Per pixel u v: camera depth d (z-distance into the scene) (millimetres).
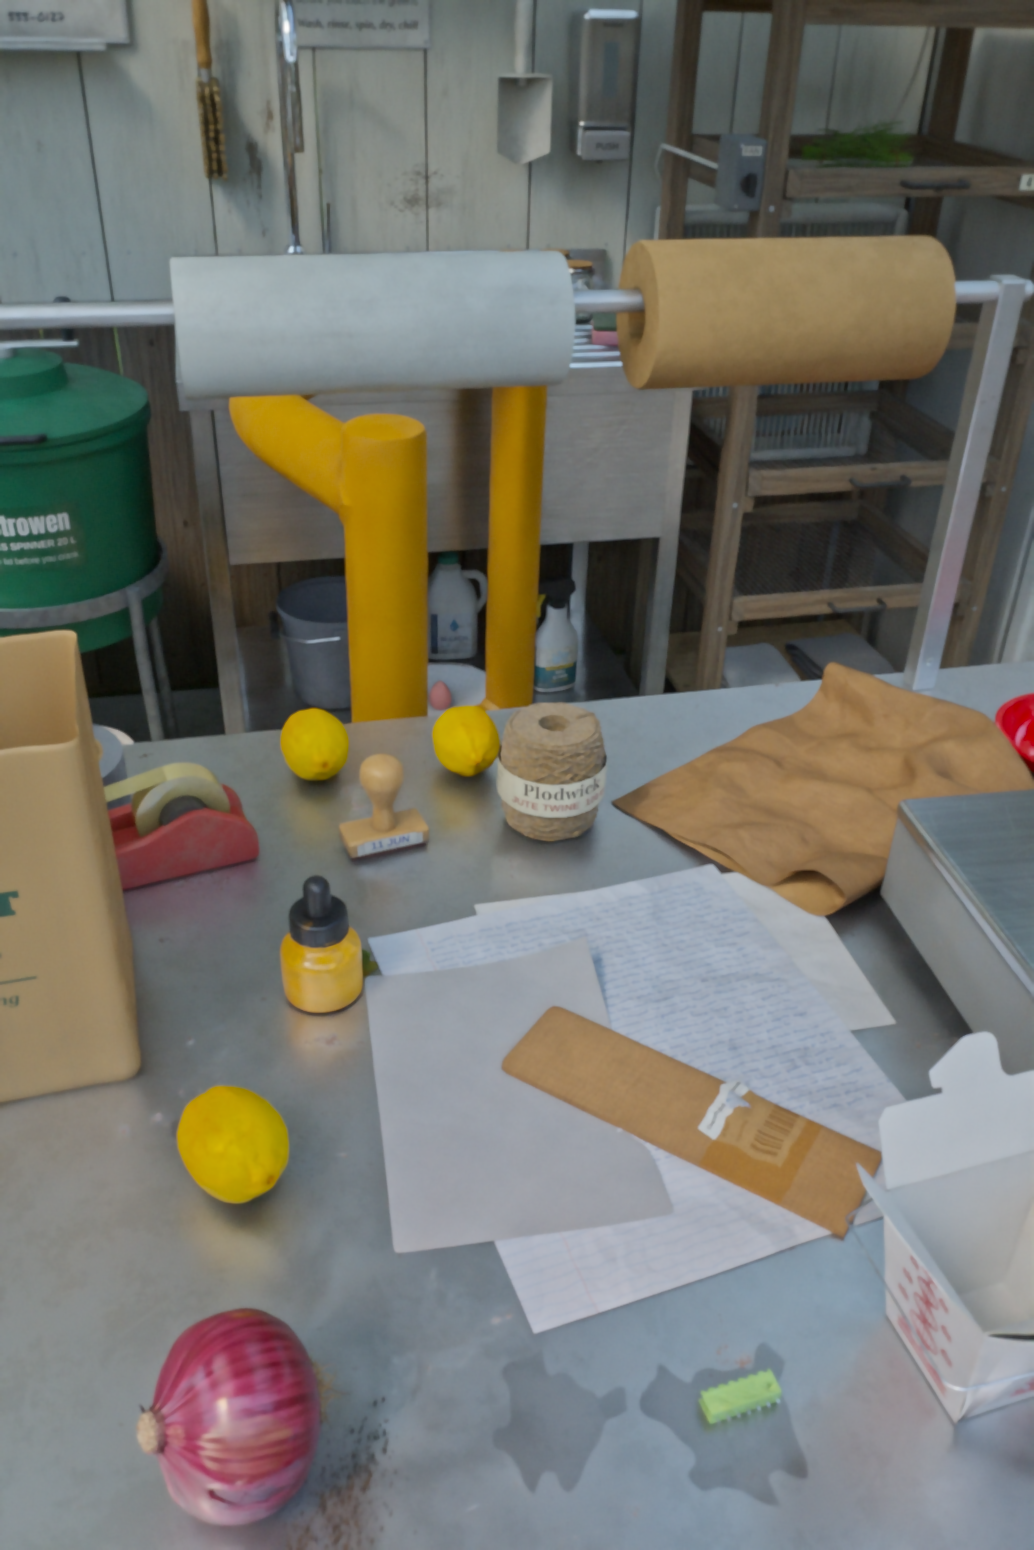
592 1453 566
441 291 864
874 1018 804
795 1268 649
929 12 1872
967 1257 625
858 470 2239
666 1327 619
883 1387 596
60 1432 568
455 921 874
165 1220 664
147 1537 531
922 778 987
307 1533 533
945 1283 531
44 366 2003
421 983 819
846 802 987
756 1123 723
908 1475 561
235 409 1377
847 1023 799
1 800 627
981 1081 596
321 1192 681
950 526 1086
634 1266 646
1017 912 731
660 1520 542
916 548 2569
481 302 870
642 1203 678
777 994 819
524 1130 719
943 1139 591
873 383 2697
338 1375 594
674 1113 728
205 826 895
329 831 962
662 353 908
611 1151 707
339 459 1195
